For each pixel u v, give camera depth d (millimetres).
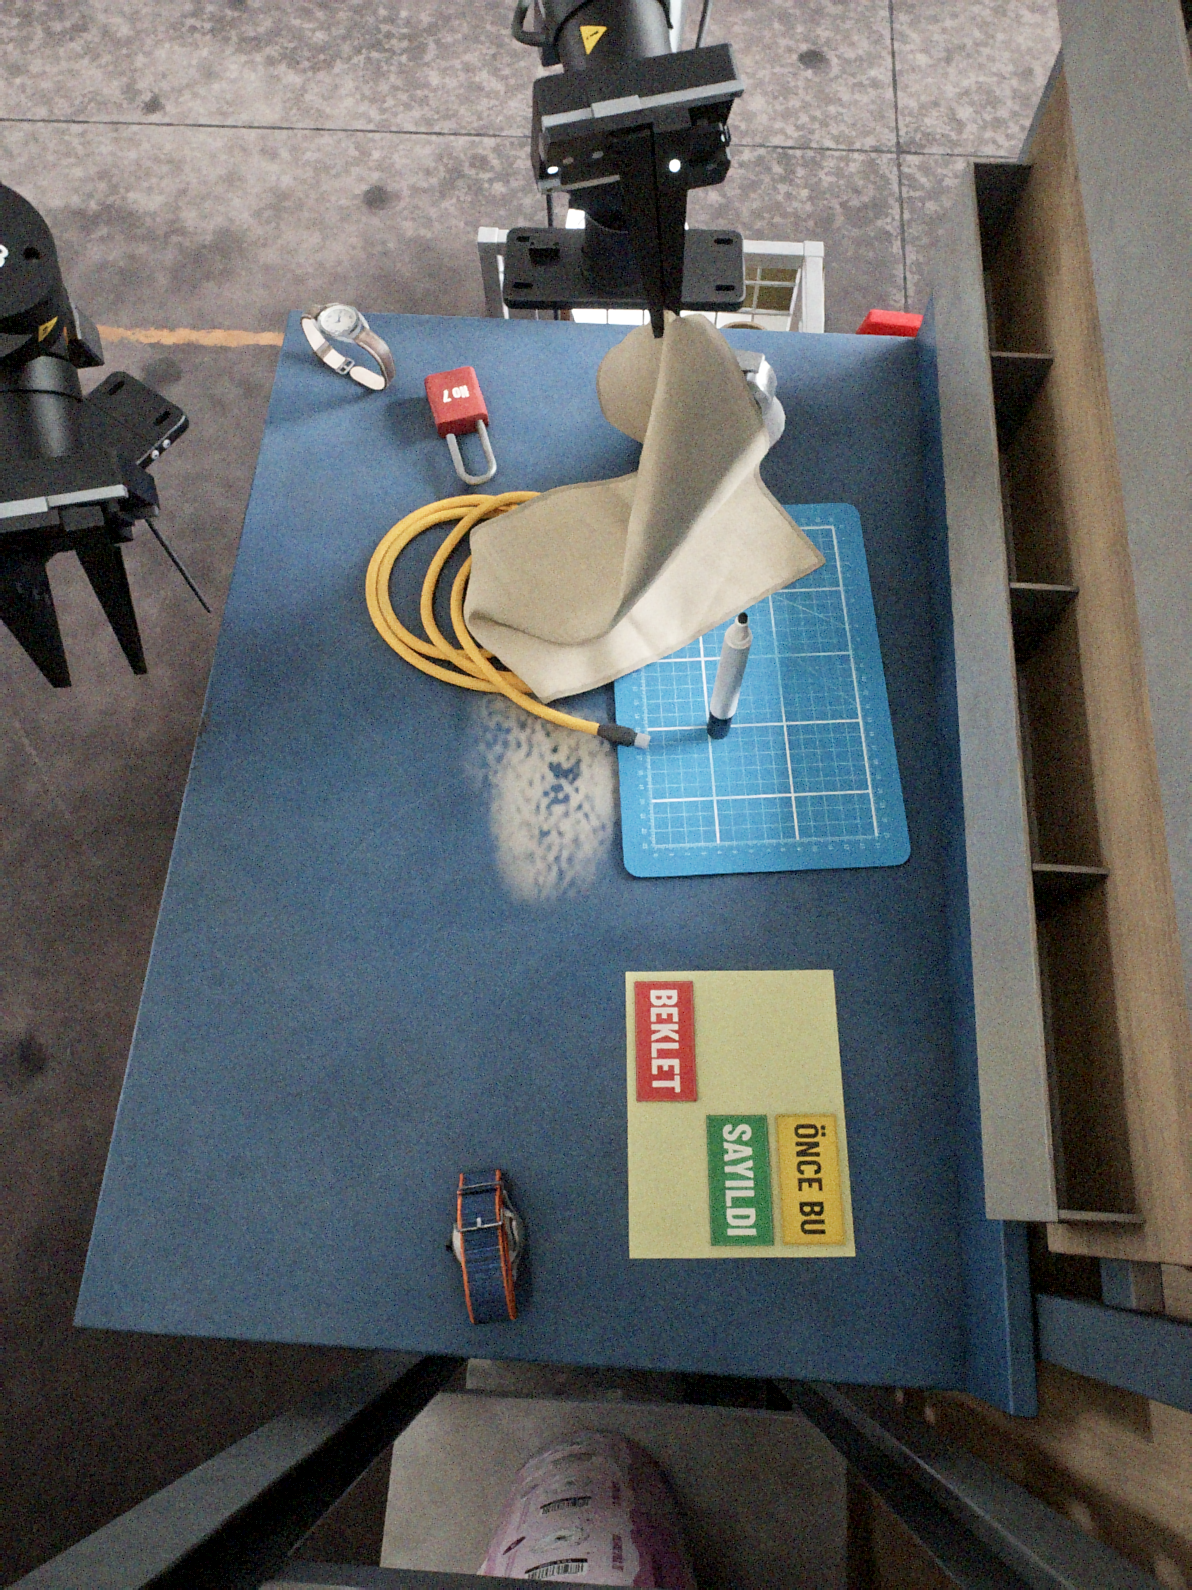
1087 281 502
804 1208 603
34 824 1751
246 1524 514
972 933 509
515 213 2216
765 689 716
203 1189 610
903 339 824
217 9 2447
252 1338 584
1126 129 384
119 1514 1409
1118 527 455
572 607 724
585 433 794
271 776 699
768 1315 586
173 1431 1443
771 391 754
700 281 831
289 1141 619
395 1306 589
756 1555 867
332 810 691
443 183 2248
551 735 708
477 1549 870
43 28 2430
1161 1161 388
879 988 649
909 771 698
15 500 526
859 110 2318
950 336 607
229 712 716
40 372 531
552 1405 906
